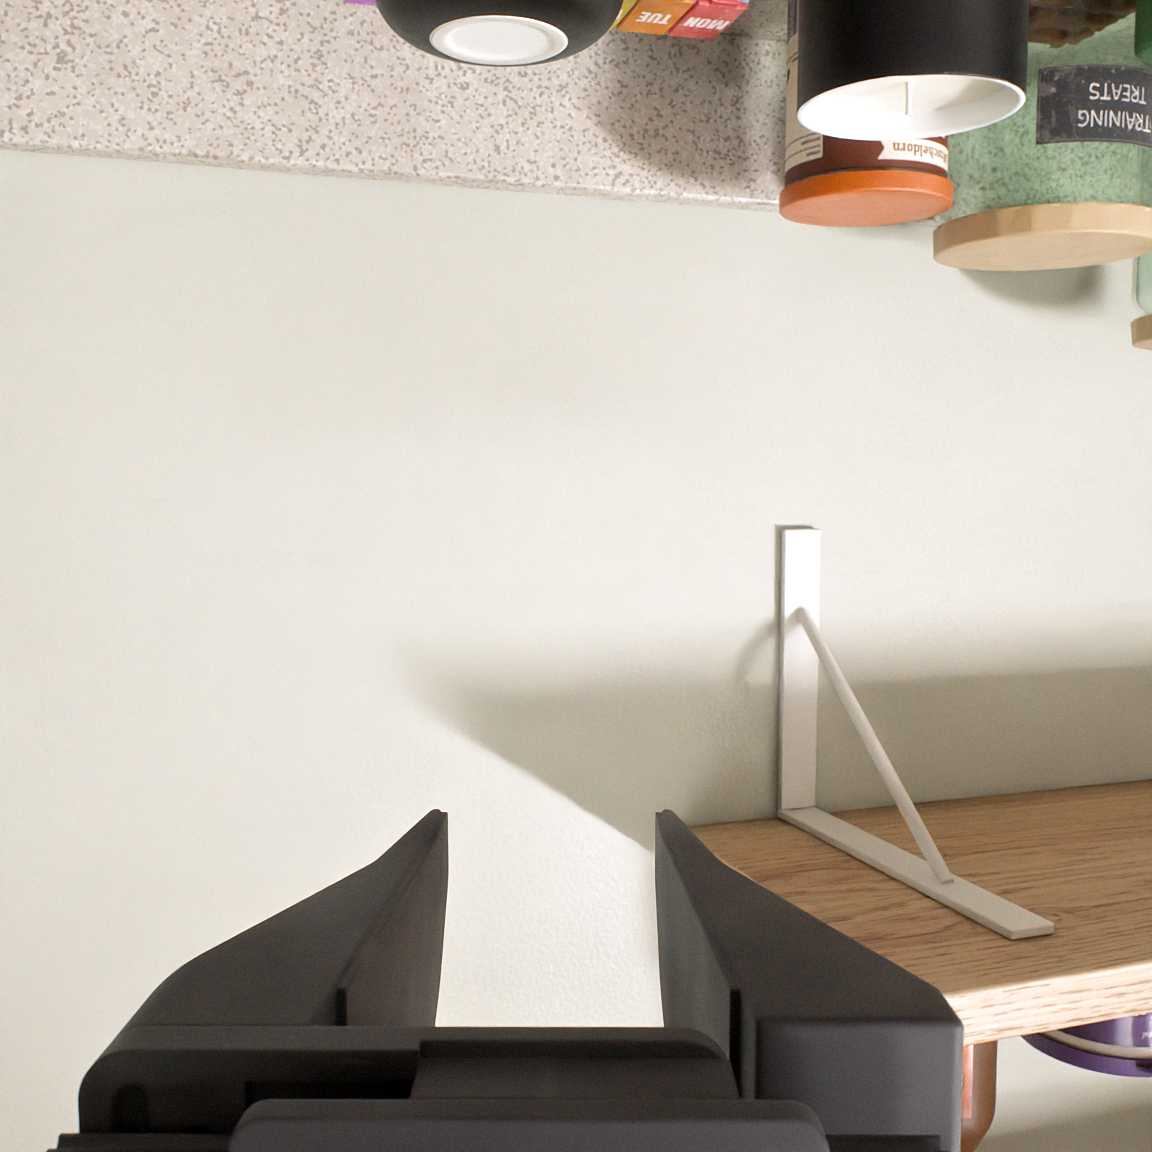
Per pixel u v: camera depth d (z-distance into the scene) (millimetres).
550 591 679
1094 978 507
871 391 736
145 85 571
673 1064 113
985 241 599
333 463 633
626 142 651
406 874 164
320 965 133
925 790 772
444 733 665
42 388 585
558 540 678
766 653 727
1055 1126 830
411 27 365
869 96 459
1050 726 801
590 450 679
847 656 745
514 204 654
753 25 654
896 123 480
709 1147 102
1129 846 676
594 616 688
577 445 677
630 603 695
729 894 155
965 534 766
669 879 174
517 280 658
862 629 747
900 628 756
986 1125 610
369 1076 113
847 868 638
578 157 643
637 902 712
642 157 654
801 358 718
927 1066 120
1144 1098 854
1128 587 813
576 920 700
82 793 606
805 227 712
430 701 661
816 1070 120
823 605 737
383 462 642
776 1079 120
